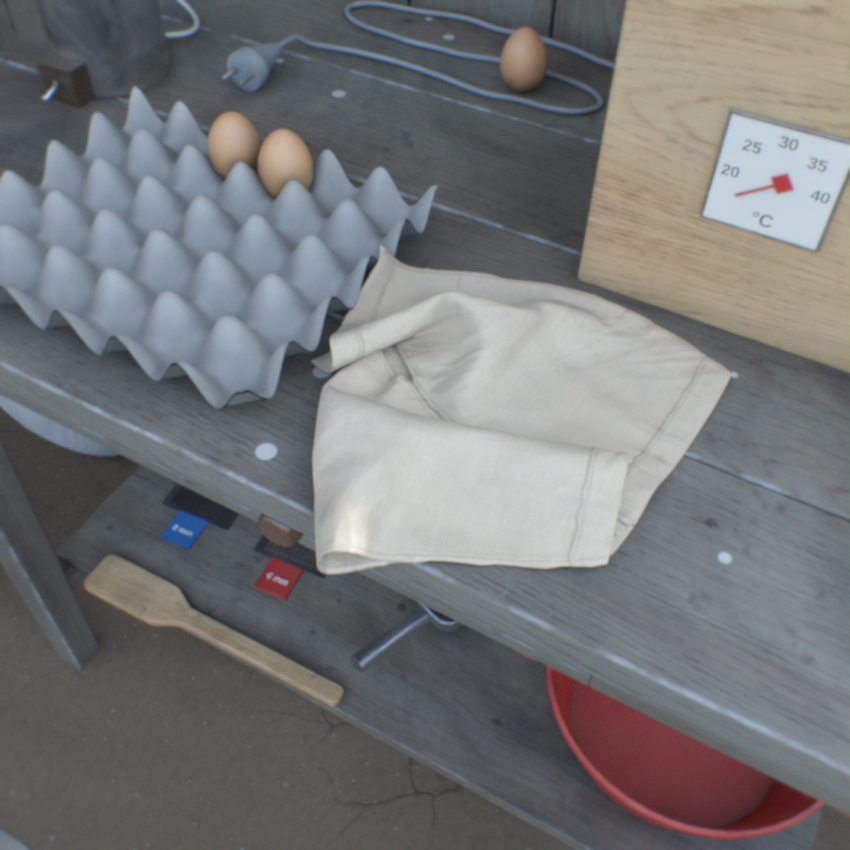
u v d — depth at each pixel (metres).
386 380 0.585
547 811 0.955
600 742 0.998
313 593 1.126
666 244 0.604
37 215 0.684
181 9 0.946
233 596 1.122
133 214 0.682
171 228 0.682
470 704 1.032
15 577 1.104
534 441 0.523
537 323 0.596
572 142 0.784
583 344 0.606
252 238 0.644
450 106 0.822
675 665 0.461
